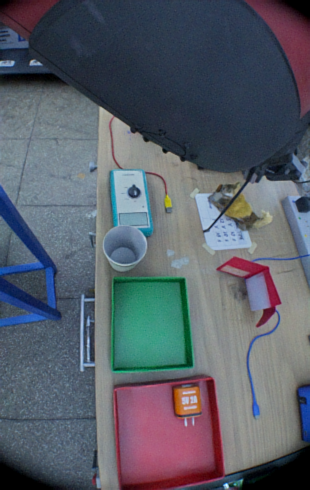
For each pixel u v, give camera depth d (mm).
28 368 1112
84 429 1033
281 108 74
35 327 1200
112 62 60
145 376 398
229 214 538
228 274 500
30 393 1066
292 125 84
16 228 788
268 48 57
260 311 475
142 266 482
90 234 751
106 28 51
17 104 1865
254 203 591
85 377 1135
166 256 498
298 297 499
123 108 80
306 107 88
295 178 292
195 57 57
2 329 1170
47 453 959
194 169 611
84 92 82
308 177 1958
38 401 1056
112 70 63
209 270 498
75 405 1073
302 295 502
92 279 1348
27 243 908
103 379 388
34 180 1572
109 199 539
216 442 352
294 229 561
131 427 358
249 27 52
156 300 453
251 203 590
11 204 702
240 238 541
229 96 67
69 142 1752
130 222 480
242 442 367
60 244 1409
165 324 436
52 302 1136
